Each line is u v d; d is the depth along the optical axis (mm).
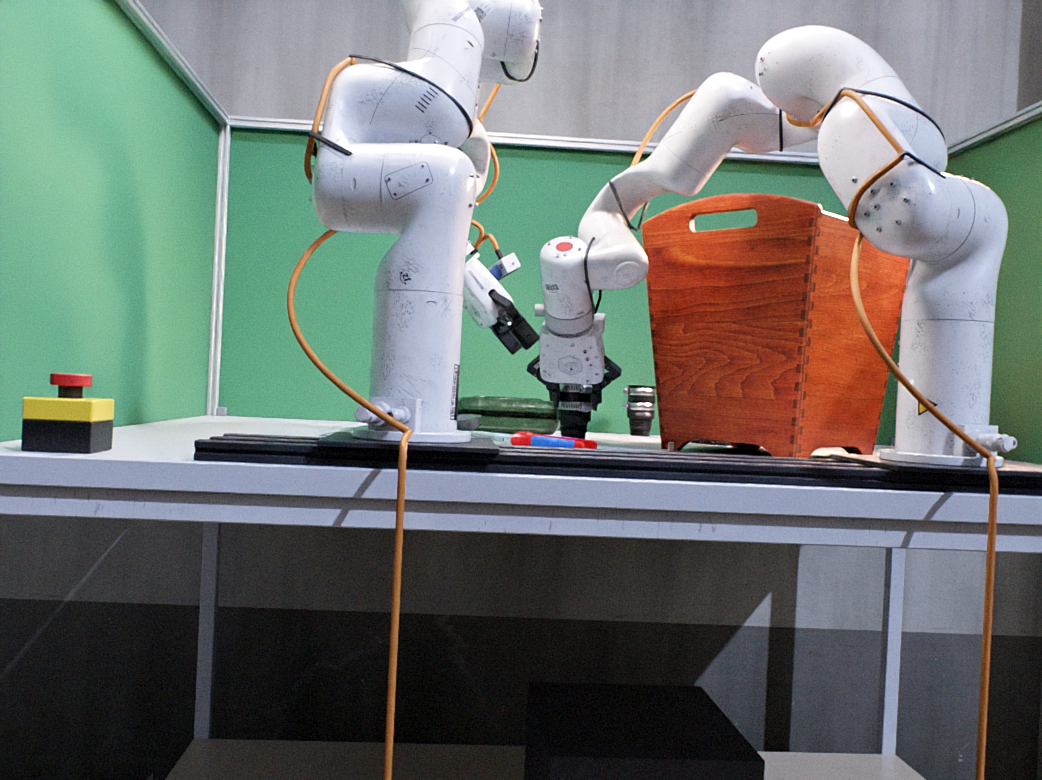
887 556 2167
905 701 2335
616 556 2301
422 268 1028
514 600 2291
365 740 2277
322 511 994
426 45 1105
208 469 976
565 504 1001
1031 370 1739
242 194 2088
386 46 2268
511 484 997
